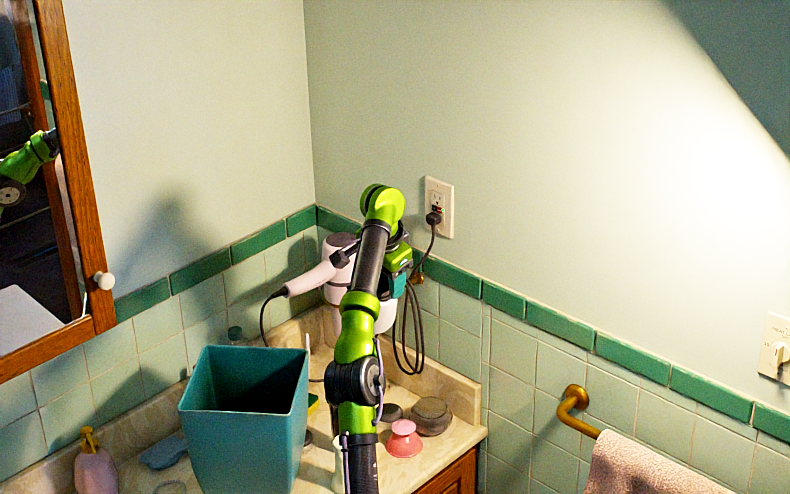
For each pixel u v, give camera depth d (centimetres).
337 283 233.9
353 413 168.3
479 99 201.3
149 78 203.2
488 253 214.9
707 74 167.7
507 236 209.6
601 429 210.9
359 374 167.2
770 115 163.2
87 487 213.0
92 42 192.1
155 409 229.2
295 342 254.1
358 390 167.2
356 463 167.5
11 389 203.3
